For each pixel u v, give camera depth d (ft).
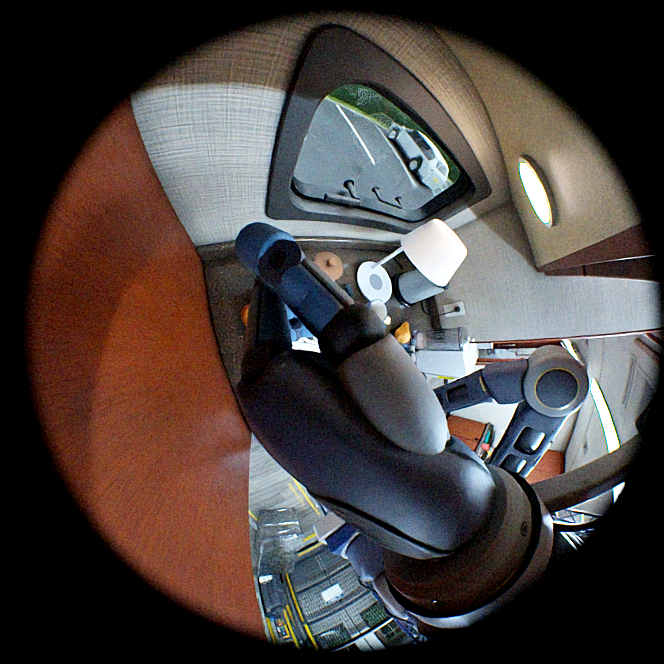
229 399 1.002
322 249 1.719
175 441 0.304
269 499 3.280
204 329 0.917
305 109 0.322
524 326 1.422
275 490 3.439
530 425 0.439
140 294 0.312
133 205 0.218
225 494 0.388
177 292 0.597
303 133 0.439
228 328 1.190
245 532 0.319
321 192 1.077
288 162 0.584
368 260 2.062
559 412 0.317
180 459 0.284
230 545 0.209
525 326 1.410
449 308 2.377
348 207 1.223
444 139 0.497
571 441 2.160
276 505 3.330
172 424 0.328
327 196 0.981
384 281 2.098
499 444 0.691
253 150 0.459
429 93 0.243
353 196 1.105
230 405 0.973
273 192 0.762
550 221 0.323
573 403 0.267
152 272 0.385
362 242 1.803
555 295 0.999
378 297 2.005
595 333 0.604
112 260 0.179
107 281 0.169
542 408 0.392
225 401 0.907
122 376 0.193
